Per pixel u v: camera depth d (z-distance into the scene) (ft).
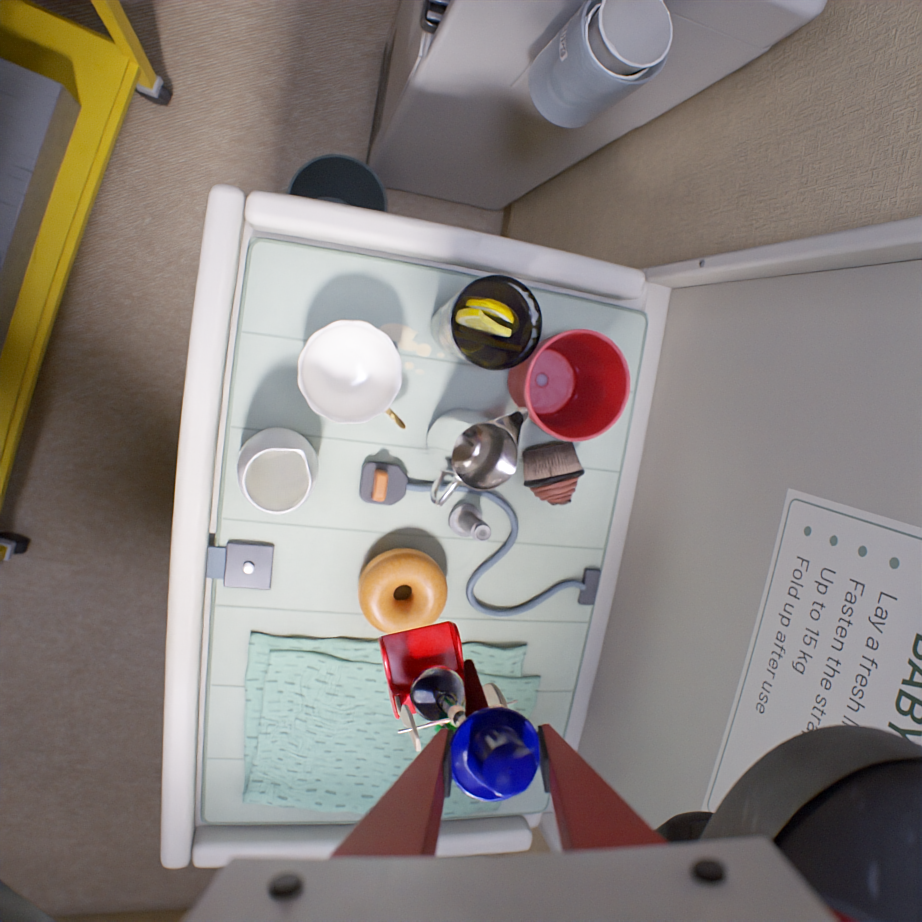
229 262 1.809
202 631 2.078
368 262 2.001
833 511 1.620
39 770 4.616
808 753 0.581
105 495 4.392
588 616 2.460
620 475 2.376
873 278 1.549
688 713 2.101
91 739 4.681
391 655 1.228
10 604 4.345
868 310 1.560
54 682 4.528
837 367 1.650
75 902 4.893
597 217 3.252
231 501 2.031
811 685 1.614
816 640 1.621
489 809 2.500
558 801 0.572
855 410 1.581
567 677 2.491
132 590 4.564
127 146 3.997
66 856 4.799
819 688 1.587
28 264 3.369
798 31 1.902
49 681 4.517
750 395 1.991
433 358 2.113
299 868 0.370
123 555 4.502
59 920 4.844
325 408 1.948
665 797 2.147
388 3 4.237
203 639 2.128
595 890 0.331
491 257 2.003
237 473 1.810
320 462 2.083
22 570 4.326
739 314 2.073
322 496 2.105
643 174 2.822
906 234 1.327
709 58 2.033
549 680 2.471
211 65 4.030
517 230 4.461
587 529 2.385
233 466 2.012
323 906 0.330
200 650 2.052
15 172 3.003
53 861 4.779
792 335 1.827
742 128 2.151
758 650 1.827
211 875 5.167
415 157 3.665
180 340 4.337
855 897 0.429
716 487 2.115
